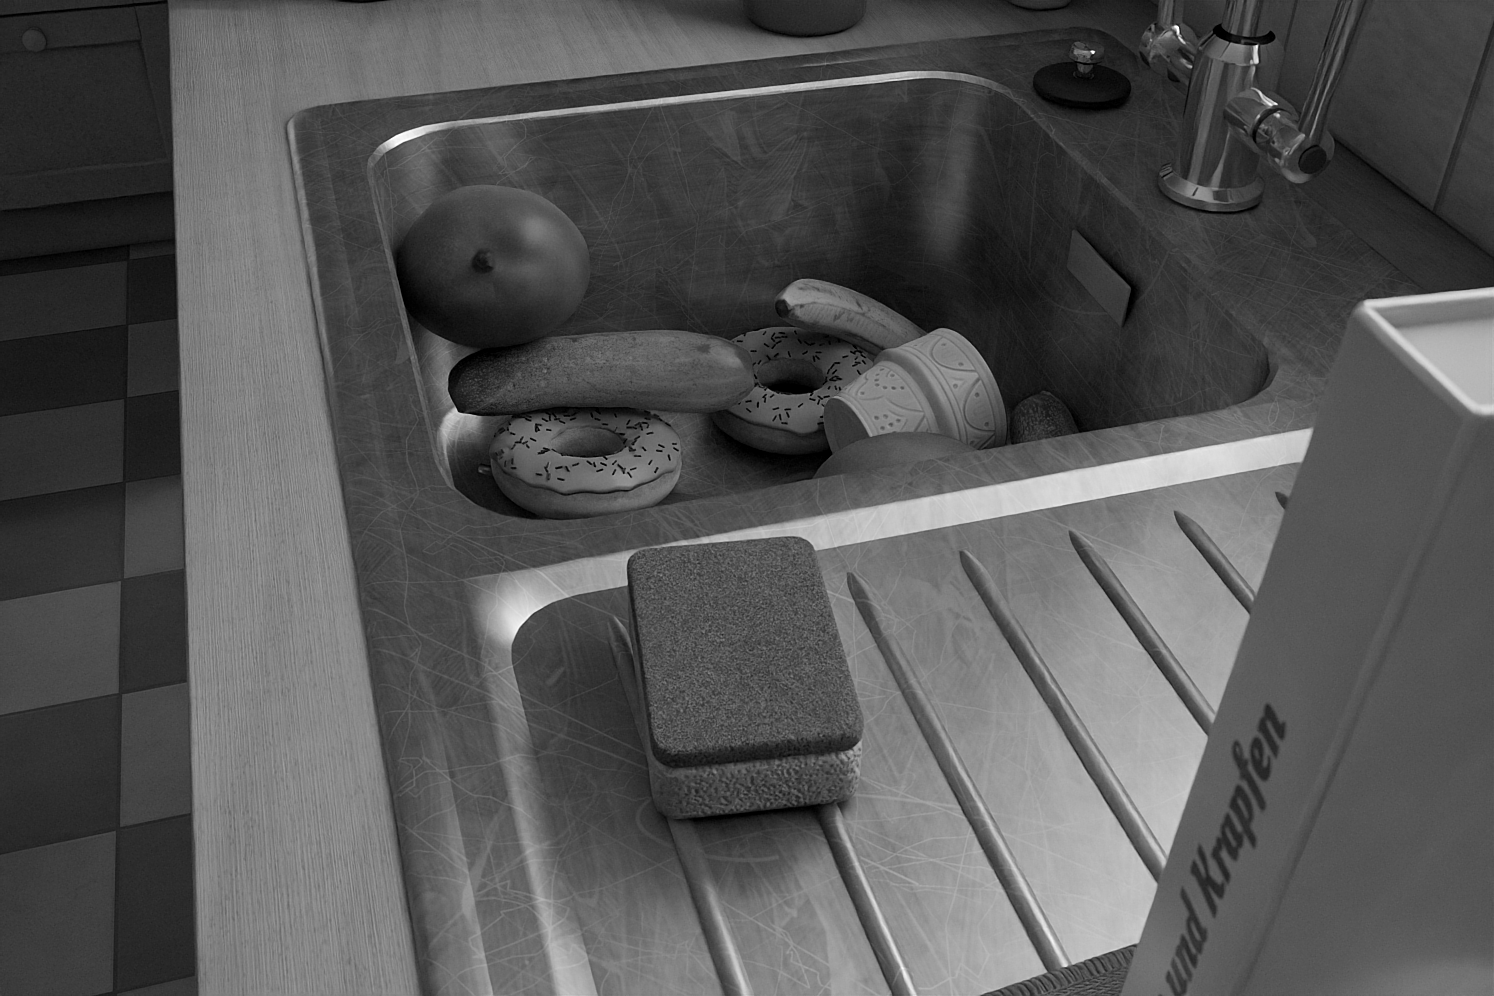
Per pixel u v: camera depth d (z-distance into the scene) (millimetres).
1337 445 202
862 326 925
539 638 545
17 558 1925
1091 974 436
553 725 512
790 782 475
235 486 602
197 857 463
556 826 479
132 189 2430
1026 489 608
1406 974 255
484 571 562
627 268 931
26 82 2295
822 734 466
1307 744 217
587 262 826
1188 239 765
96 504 2011
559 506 818
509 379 847
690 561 526
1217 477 625
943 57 935
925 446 774
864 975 440
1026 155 890
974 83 914
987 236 947
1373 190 815
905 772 499
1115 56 939
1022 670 537
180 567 1918
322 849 466
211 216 770
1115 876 468
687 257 939
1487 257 761
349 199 781
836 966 442
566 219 820
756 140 910
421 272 798
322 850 466
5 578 1896
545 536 578
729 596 513
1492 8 732
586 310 939
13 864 1561
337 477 608
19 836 1589
